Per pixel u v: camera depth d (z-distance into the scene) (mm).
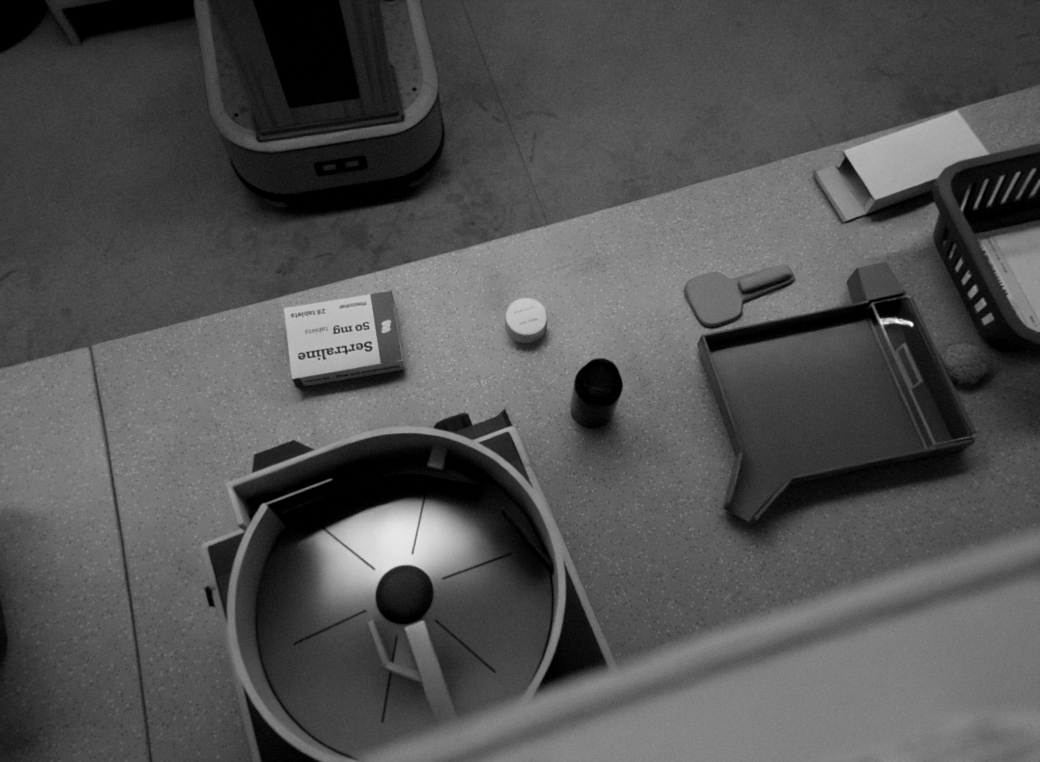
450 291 855
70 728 707
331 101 1677
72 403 805
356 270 1903
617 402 815
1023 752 78
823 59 2138
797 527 775
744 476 779
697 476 790
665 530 771
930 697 116
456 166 2008
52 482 778
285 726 496
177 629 734
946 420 808
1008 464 801
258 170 1800
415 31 1836
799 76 2119
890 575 762
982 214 891
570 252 874
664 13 2184
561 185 1995
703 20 2178
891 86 2110
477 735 112
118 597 743
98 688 717
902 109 2086
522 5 2186
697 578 757
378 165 1839
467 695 539
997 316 781
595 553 763
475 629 549
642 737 114
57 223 1928
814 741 114
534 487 607
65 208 1943
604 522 773
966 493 791
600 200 1982
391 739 531
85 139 2010
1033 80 2118
